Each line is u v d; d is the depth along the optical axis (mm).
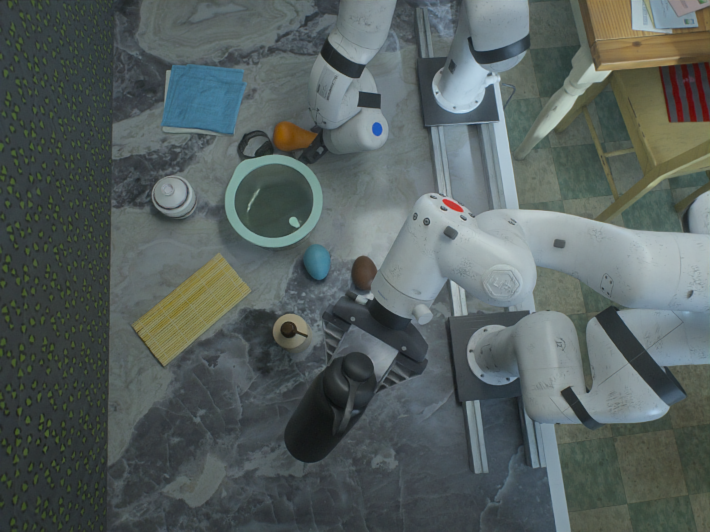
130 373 1050
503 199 1132
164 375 1052
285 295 1098
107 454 1015
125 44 1210
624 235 526
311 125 1185
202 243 1115
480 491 1029
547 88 2084
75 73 1005
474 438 1021
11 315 747
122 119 1169
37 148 850
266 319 1085
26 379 771
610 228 542
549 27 2146
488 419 1060
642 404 666
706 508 1762
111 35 1199
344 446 1037
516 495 1030
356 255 1123
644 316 687
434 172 1160
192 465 1018
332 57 801
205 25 1229
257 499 1009
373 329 610
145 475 1010
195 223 1124
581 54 1406
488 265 510
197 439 1029
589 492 1758
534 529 1018
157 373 1053
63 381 874
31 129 836
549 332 750
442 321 1100
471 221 526
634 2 1297
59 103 934
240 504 1006
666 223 1980
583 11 1312
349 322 629
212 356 1064
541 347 750
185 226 1121
